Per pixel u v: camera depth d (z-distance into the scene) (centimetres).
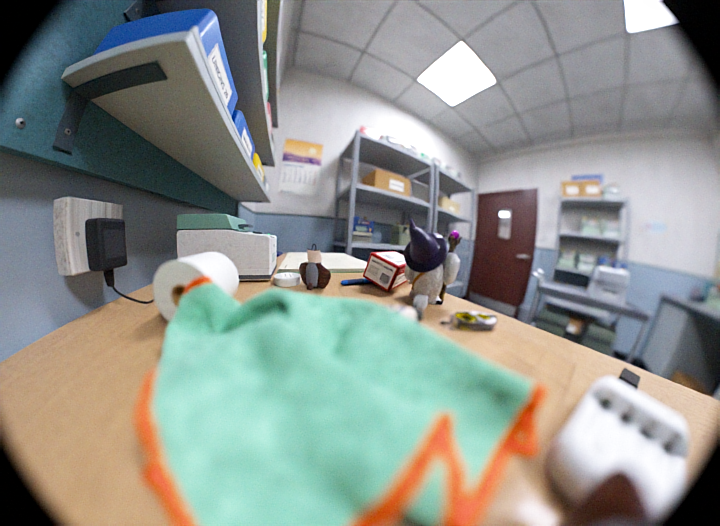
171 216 23.1
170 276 8.9
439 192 185.2
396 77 97.1
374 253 29.5
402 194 122.1
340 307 14.5
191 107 8.5
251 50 11.0
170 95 5.5
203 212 37.7
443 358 8.1
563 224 112.8
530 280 158.0
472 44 42.8
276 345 7.1
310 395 5.9
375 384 6.4
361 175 138.1
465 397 5.9
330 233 137.1
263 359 6.8
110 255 6.3
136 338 6.1
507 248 190.6
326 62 82.0
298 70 86.7
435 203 129.7
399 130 144.4
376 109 128.2
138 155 8.9
